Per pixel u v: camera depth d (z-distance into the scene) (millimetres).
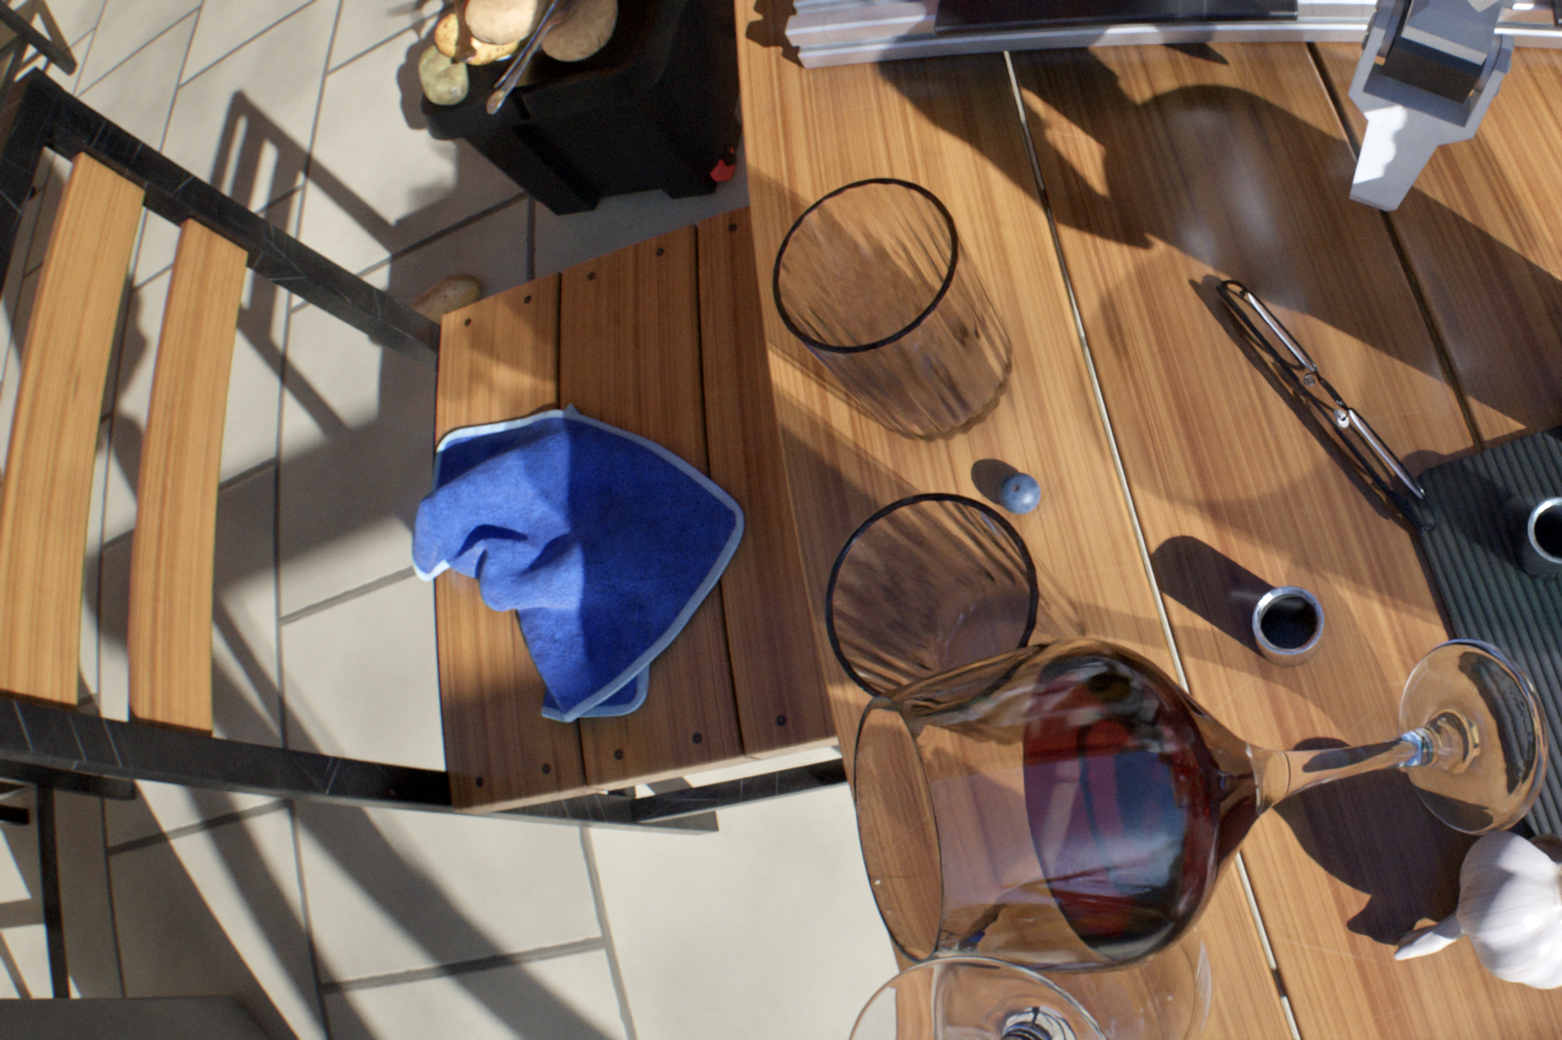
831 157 493
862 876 1074
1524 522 426
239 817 1086
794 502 441
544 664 673
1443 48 332
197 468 513
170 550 478
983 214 480
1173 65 501
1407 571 425
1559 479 431
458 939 1046
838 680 418
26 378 385
